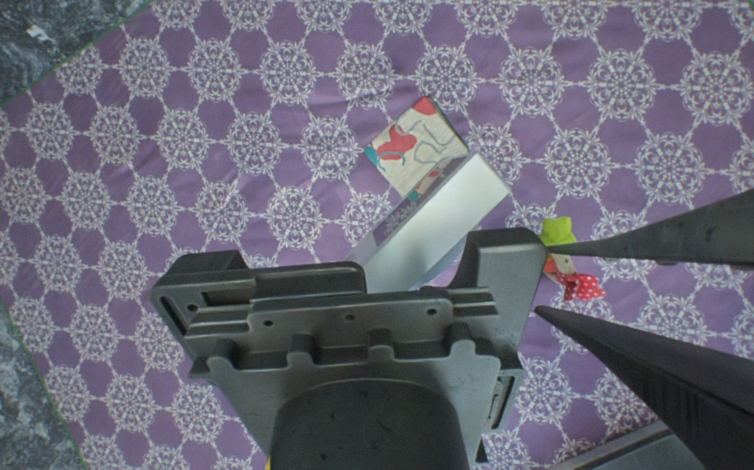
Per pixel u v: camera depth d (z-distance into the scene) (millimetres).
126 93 501
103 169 509
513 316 104
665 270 428
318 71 469
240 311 86
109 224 510
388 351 75
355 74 463
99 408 521
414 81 455
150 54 495
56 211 519
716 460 72
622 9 424
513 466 456
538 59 437
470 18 445
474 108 447
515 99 441
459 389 86
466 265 101
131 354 513
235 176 486
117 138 505
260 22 475
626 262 433
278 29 473
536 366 449
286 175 478
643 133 426
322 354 81
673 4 418
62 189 517
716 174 418
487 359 78
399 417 75
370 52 460
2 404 477
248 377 80
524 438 453
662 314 430
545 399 449
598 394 441
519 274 93
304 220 477
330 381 82
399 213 207
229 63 482
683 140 421
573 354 443
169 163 497
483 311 78
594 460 429
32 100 518
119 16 491
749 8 409
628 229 431
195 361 83
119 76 501
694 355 107
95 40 504
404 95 457
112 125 505
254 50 478
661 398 88
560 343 445
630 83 426
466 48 446
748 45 410
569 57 433
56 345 526
